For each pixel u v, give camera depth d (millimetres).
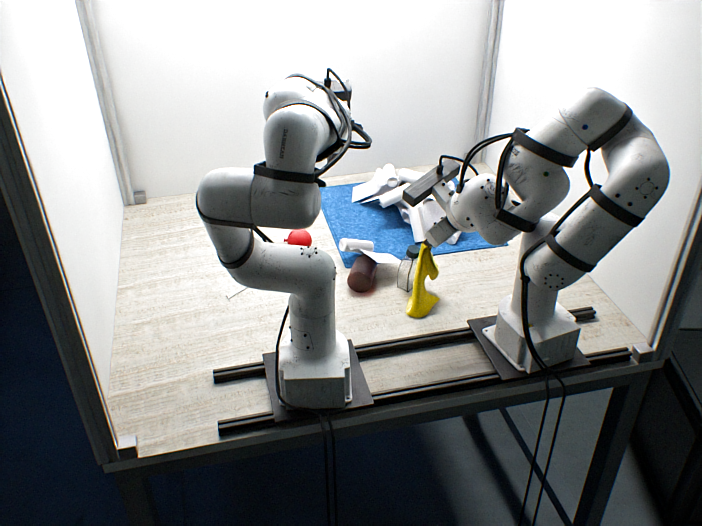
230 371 1254
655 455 1989
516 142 1074
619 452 1459
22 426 2243
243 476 2062
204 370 1287
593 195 984
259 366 1264
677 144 1179
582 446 2140
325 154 983
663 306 1236
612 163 991
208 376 1273
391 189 1788
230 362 1304
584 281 1506
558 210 1616
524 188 1069
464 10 1760
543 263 1052
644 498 1981
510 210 1108
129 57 1634
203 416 1190
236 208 894
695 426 1740
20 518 1956
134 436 1121
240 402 1217
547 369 1202
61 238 1052
